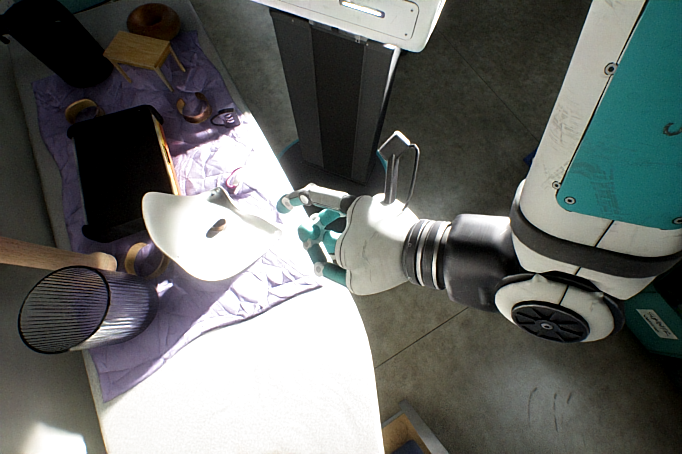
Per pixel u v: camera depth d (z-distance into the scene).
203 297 0.425
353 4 0.322
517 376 1.213
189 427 0.372
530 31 1.918
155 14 0.587
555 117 0.122
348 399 0.389
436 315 1.285
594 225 0.128
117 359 0.394
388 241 0.235
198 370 0.394
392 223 0.242
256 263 0.445
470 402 1.175
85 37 0.517
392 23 0.325
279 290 0.432
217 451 0.364
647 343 1.244
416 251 0.227
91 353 0.395
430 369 1.211
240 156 0.507
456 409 1.165
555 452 1.127
